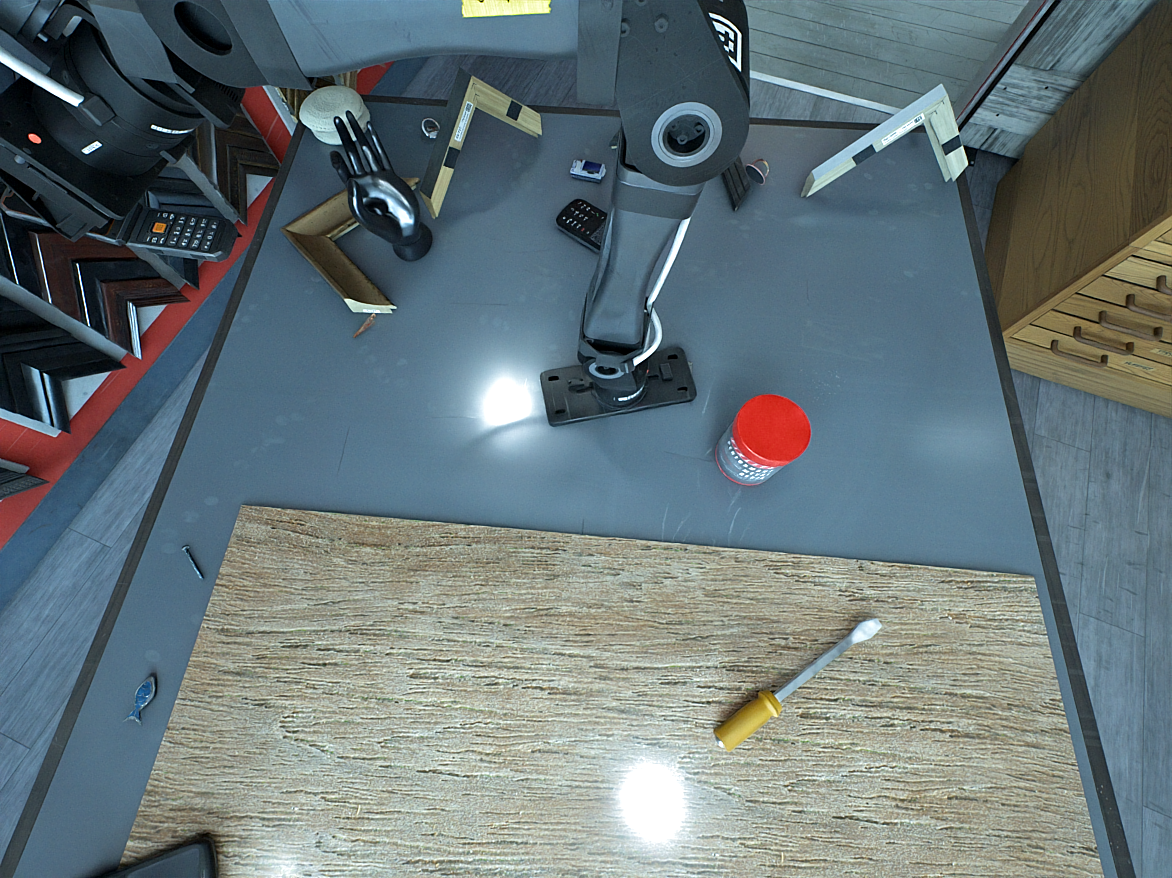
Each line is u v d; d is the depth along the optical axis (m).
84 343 1.297
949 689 0.514
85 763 0.500
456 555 0.564
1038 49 1.590
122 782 0.494
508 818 0.478
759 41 2.159
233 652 0.531
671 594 0.548
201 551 0.571
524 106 0.713
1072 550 1.412
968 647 0.528
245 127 1.477
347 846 0.472
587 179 0.760
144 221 0.427
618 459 0.605
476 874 0.464
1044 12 1.551
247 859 0.469
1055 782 0.487
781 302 0.682
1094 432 1.532
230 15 0.246
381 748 0.499
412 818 0.479
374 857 0.469
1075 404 1.565
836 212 0.734
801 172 0.762
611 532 0.575
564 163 0.771
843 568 0.556
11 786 1.235
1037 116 1.732
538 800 0.483
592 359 0.500
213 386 0.643
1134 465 1.496
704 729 0.503
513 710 0.510
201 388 0.642
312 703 0.513
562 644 0.531
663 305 0.681
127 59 0.275
